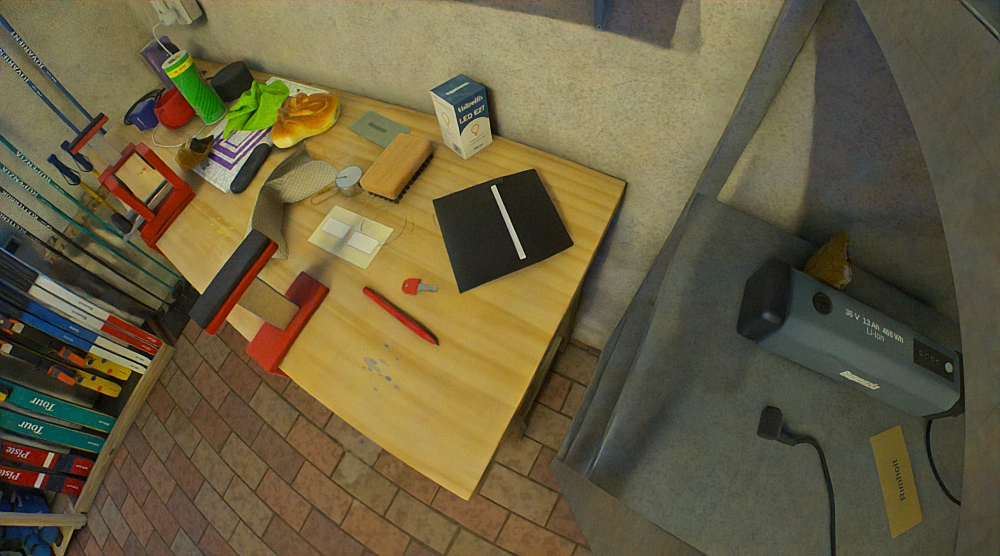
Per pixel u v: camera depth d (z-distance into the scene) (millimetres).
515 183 540
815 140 355
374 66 603
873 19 91
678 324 406
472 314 452
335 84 688
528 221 507
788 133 371
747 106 360
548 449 1151
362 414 387
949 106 50
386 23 500
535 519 1039
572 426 1097
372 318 446
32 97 559
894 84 259
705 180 478
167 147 635
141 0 706
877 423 339
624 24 361
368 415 387
